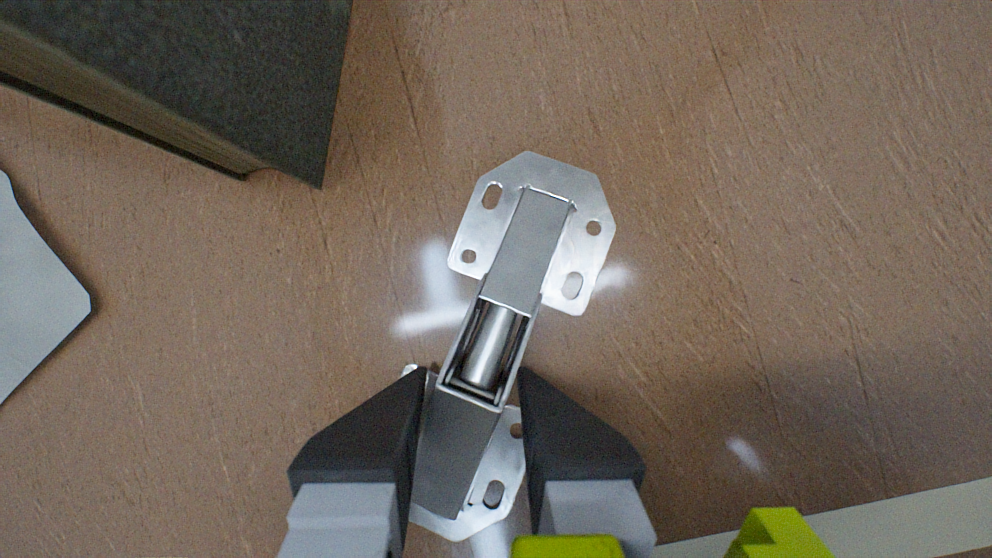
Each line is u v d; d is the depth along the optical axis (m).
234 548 0.159
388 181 0.165
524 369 0.146
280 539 0.158
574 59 0.162
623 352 0.152
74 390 0.170
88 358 0.171
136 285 0.171
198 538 0.161
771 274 0.150
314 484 0.085
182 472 0.163
